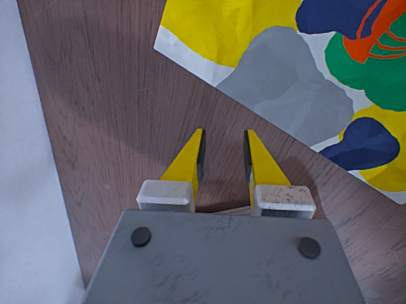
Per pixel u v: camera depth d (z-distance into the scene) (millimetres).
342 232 183
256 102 153
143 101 189
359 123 136
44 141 285
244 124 165
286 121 152
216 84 157
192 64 156
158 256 63
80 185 301
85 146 252
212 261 61
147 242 66
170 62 162
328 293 54
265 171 98
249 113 160
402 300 197
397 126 130
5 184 259
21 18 191
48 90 226
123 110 203
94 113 219
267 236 66
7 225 285
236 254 62
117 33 165
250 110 158
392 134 133
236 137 174
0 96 216
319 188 170
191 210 89
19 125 246
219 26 137
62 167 294
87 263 453
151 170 231
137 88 184
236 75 149
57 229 384
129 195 270
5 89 218
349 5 111
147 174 237
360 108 132
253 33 132
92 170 272
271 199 80
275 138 162
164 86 174
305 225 69
